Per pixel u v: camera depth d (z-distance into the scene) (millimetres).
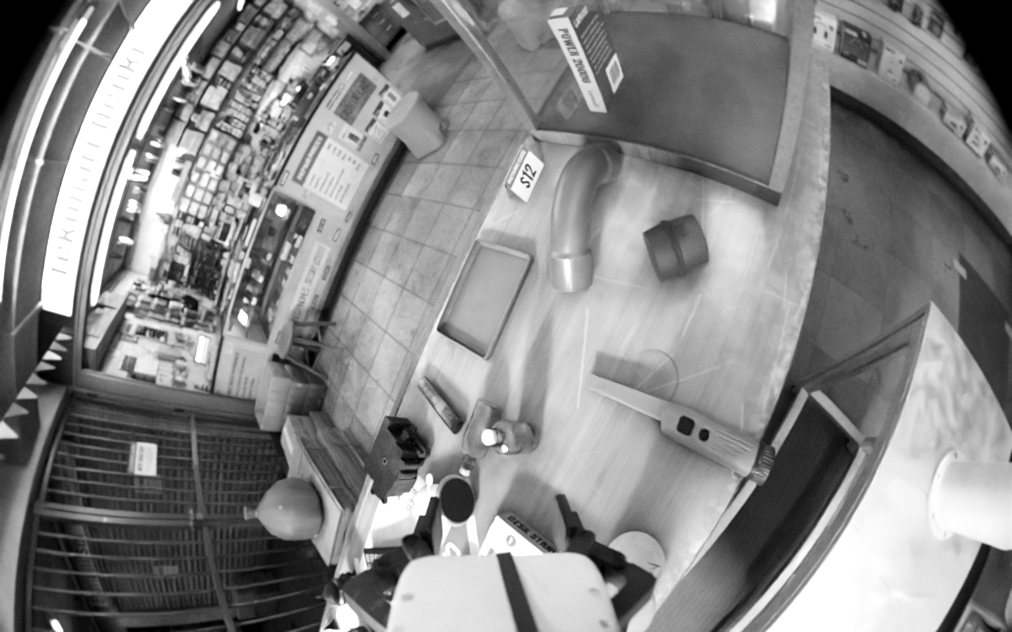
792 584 291
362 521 594
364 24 2904
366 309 2254
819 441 786
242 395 2195
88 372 926
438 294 1858
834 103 673
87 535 893
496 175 1764
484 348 483
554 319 432
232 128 2676
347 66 1620
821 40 449
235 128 2804
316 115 1688
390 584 152
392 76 3092
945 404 140
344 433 2085
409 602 116
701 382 323
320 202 2085
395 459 484
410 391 559
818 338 825
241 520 1415
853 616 192
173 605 1842
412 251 2060
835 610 215
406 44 3226
